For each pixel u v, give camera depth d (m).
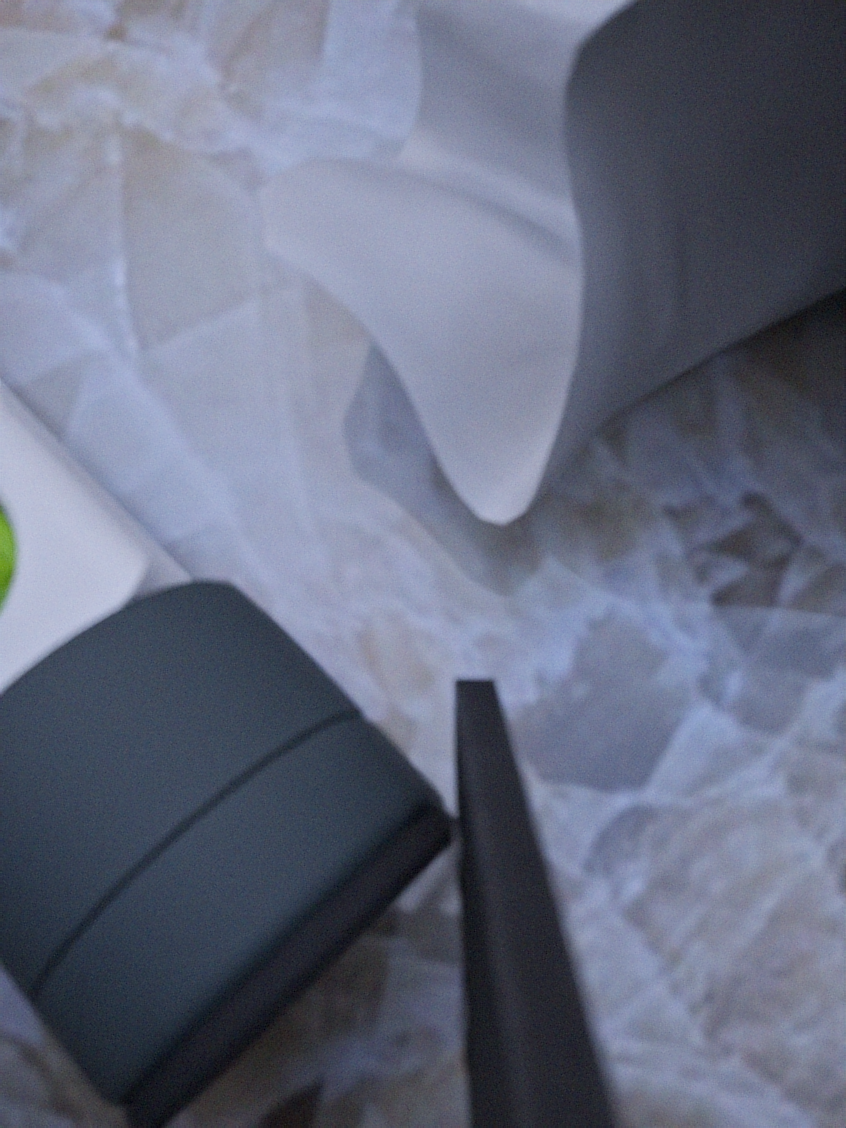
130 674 0.089
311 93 0.159
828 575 0.134
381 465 0.142
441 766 0.131
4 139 0.160
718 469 0.139
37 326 0.151
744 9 0.081
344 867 0.085
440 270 0.116
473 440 0.120
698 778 0.129
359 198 0.116
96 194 0.156
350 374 0.146
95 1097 0.124
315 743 0.093
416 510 0.140
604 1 0.121
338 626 0.137
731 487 0.138
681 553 0.136
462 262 0.118
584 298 0.092
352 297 0.109
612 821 0.128
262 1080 0.123
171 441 0.145
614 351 0.102
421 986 0.125
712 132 0.099
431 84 0.141
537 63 0.125
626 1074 0.121
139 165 0.157
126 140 0.159
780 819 0.127
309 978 0.082
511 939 0.055
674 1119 0.119
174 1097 0.081
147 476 0.144
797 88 0.096
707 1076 0.120
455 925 0.126
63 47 0.164
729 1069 0.120
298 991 0.087
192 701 0.090
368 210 0.115
